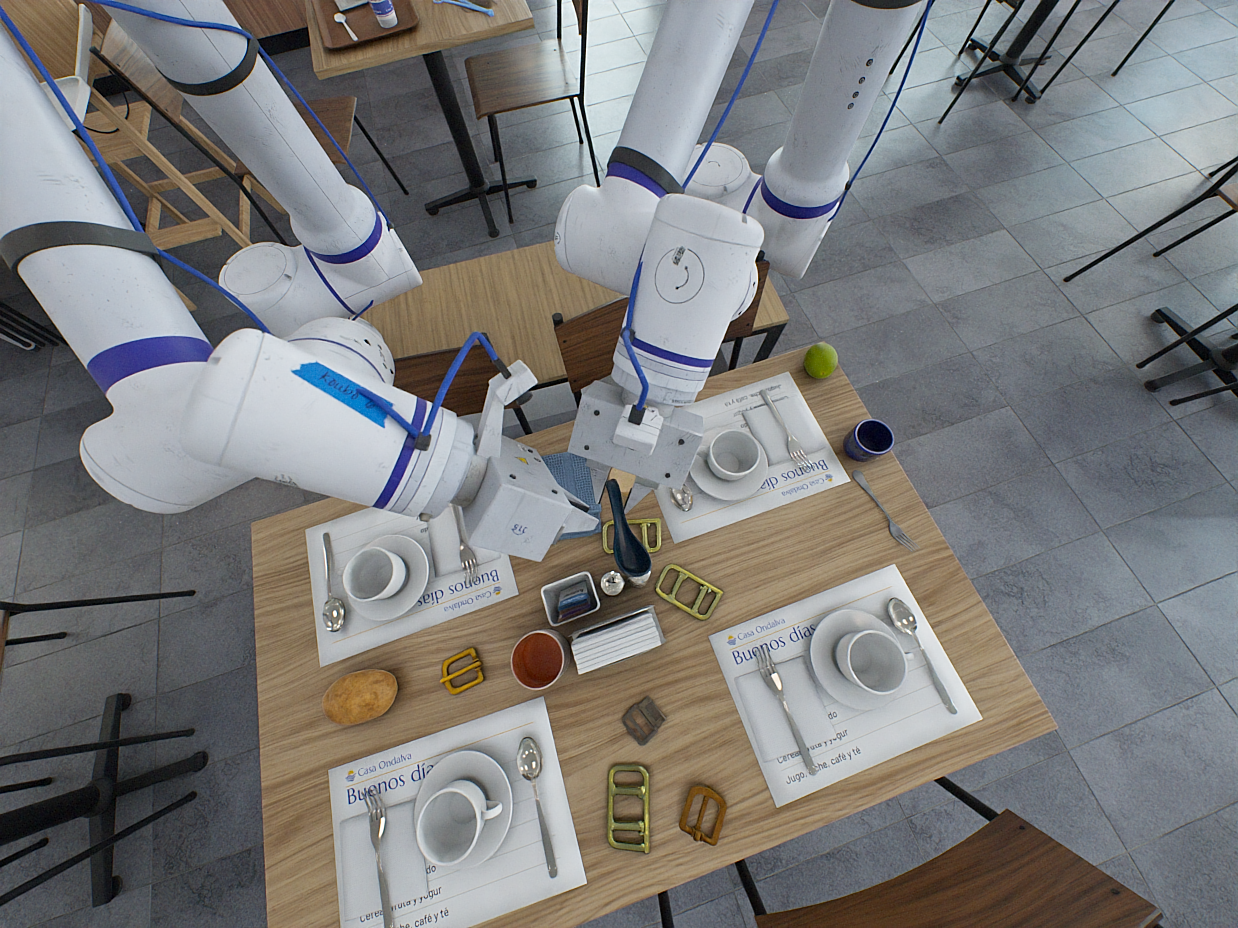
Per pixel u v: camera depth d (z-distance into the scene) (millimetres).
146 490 348
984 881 597
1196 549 1395
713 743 623
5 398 1782
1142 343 1663
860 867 1151
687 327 359
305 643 692
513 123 2252
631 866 578
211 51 495
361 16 1303
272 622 705
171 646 1415
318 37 1284
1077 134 2070
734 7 413
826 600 683
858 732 620
